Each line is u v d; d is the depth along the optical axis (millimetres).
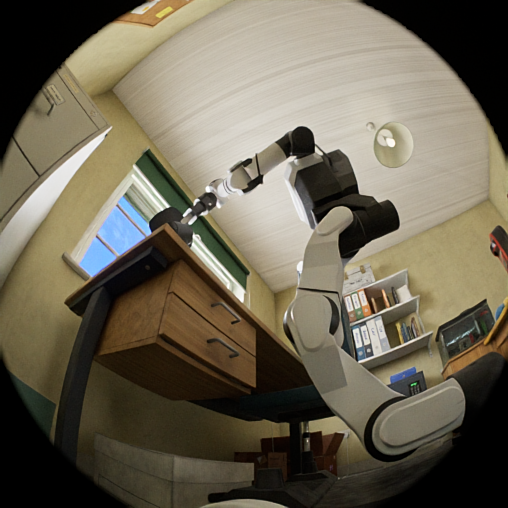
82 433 644
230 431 1533
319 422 2000
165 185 1935
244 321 798
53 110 394
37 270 766
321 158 951
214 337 623
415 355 1888
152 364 553
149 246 597
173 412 1196
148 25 787
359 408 410
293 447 1405
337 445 1589
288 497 216
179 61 1470
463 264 2046
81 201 1122
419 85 1445
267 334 879
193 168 2190
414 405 320
